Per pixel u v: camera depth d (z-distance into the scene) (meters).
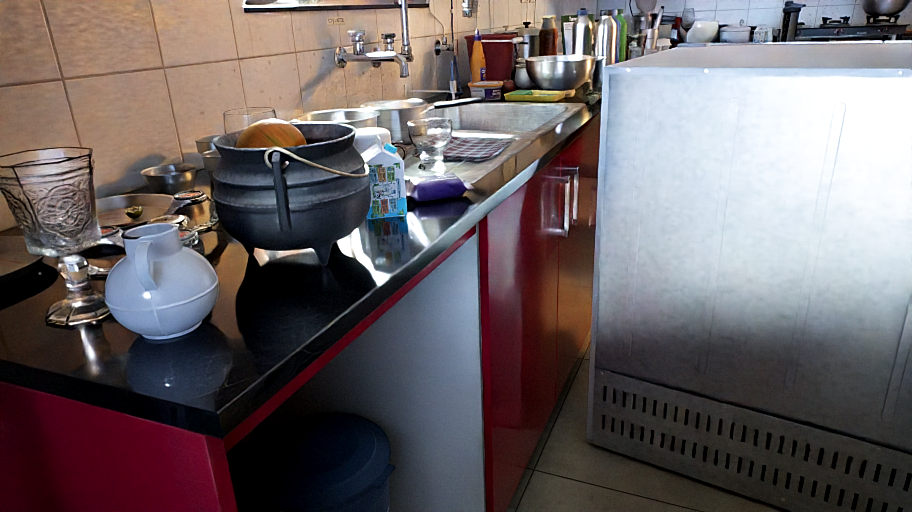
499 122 1.989
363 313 0.679
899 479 1.336
